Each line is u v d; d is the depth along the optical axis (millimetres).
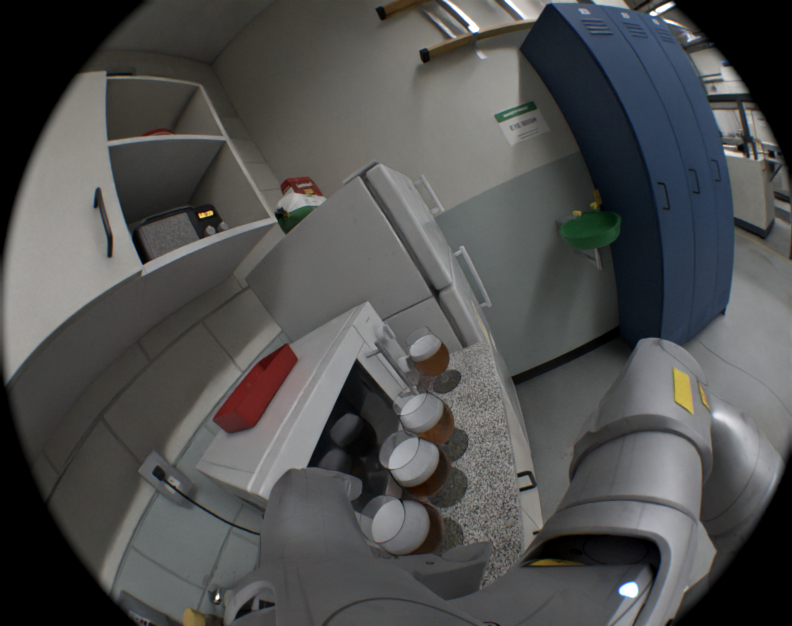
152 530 126
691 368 53
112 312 156
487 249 1099
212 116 357
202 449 362
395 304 660
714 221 351
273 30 509
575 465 67
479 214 1023
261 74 692
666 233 495
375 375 458
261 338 682
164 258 233
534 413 1219
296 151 955
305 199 644
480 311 1085
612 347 1169
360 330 479
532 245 1048
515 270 1125
